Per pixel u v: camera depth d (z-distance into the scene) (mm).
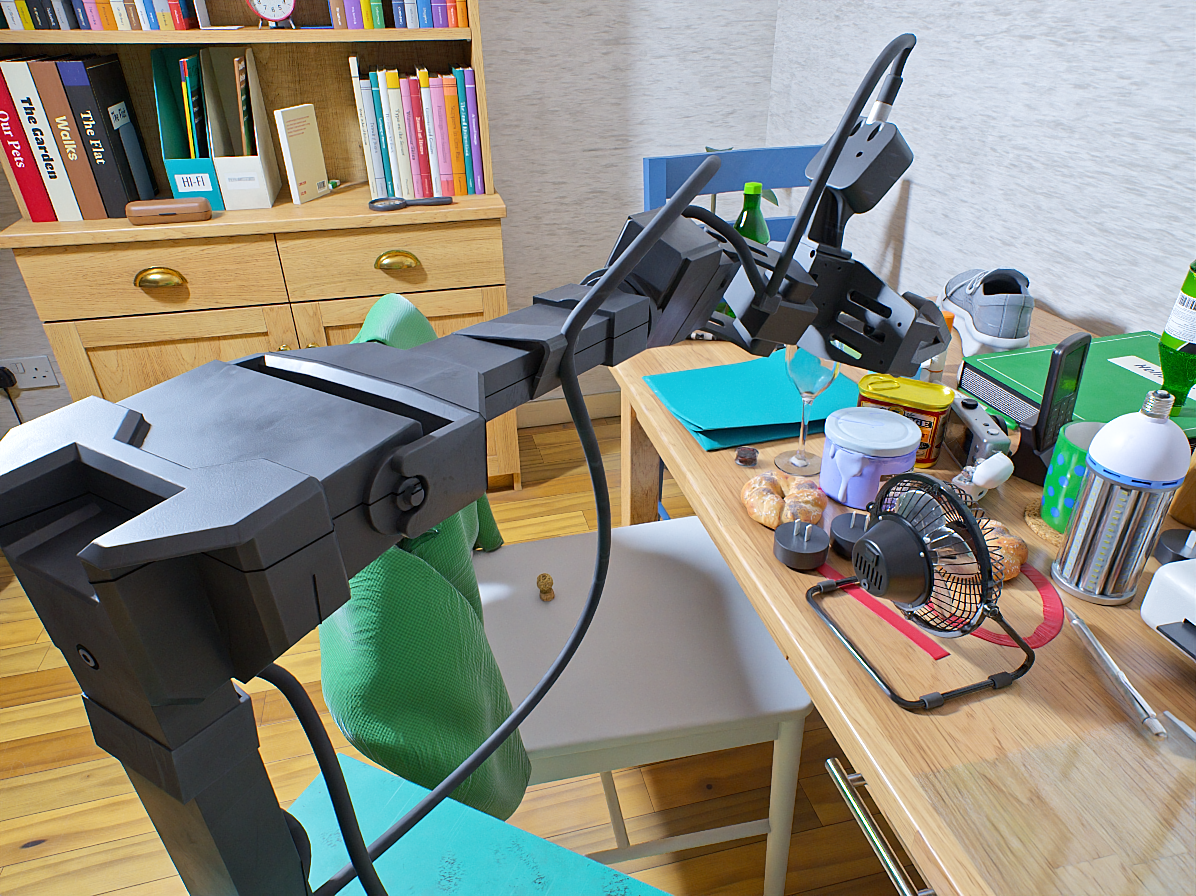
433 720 727
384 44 1964
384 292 1881
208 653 210
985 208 1491
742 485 897
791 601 726
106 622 190
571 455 2425
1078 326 1319
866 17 1781
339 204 1862
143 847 1341
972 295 1246
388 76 1777
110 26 1651
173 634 199
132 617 189
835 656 666
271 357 284
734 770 1442
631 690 1011
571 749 947
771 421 980
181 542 178
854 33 1832
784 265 437
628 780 1427
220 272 1777
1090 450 689
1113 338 1130
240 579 189
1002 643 677
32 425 223
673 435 1000
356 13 1736
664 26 2120
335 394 268
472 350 311
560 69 2109
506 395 304
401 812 621
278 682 322
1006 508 851
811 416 997
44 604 208
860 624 699
